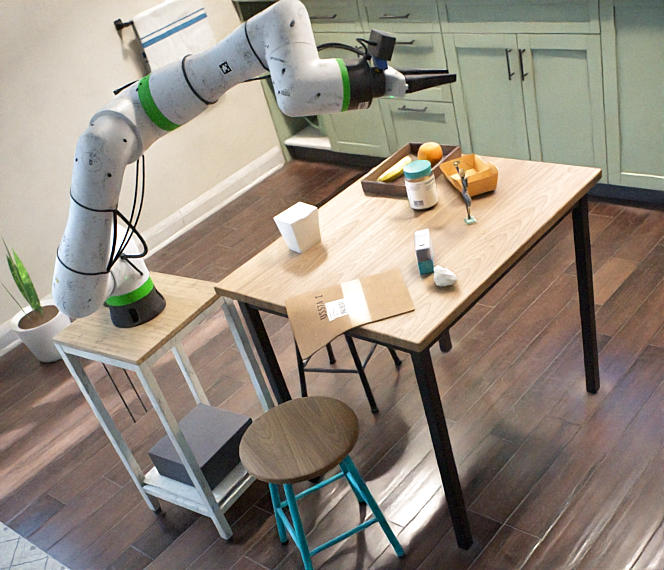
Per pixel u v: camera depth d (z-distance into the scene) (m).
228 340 3.487
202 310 2.280
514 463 2.585
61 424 3.285
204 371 3.350
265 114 4.611
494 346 3.059
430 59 3.749
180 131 4.229
